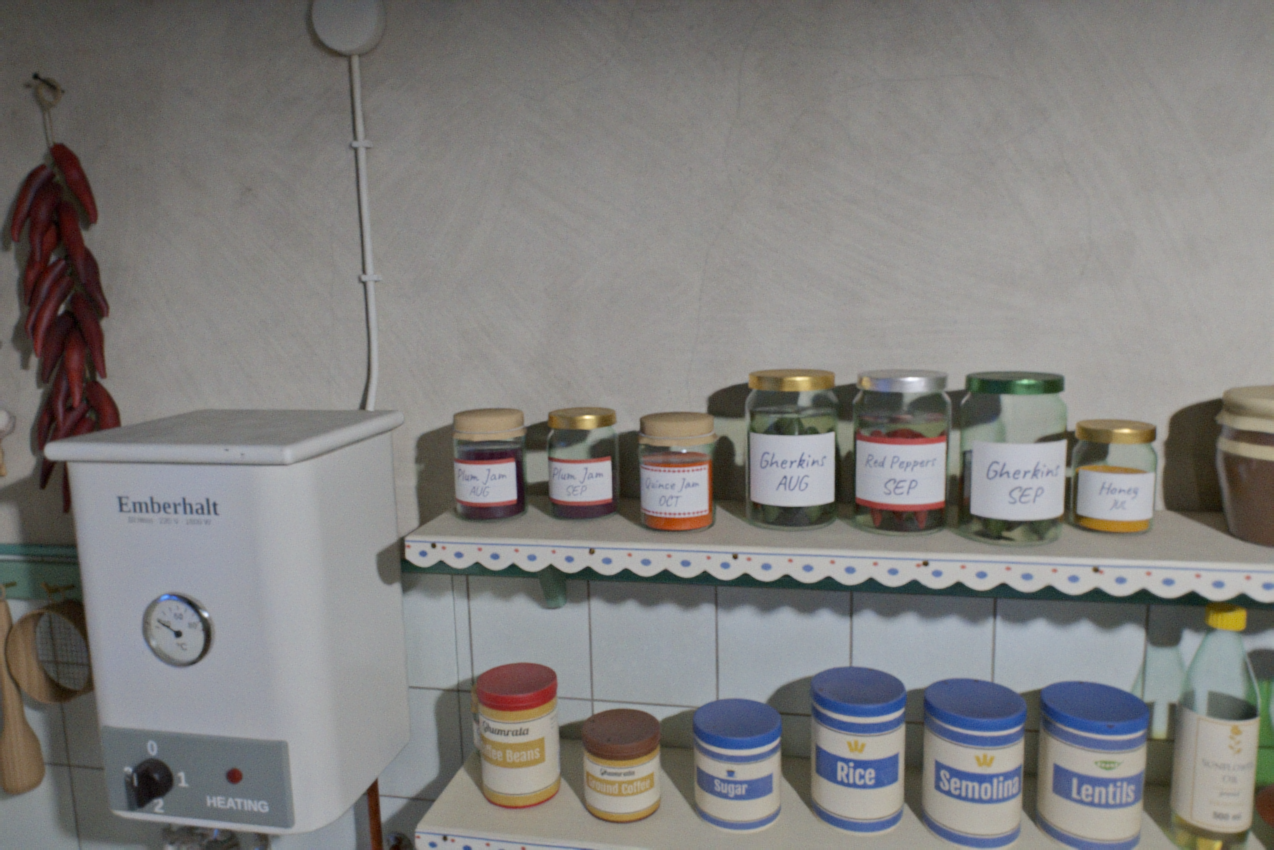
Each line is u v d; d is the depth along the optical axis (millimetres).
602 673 1099
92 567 926
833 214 972
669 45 979
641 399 1045
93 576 928
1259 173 888
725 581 1046
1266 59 872
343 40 1022
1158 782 989
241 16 1069
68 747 1277
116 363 1175
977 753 864
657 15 976
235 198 1106
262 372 1135
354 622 981
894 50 935
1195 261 911
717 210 995
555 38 1001
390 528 1060
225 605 901
